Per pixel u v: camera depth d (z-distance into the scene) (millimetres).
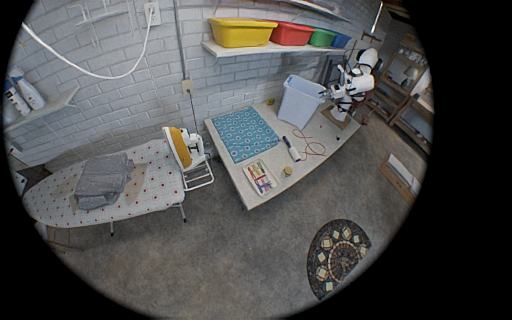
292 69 1205
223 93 1072
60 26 358
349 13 974
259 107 1262
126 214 455
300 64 1205
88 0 364
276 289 600
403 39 1280
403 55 1375
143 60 678
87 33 452
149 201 510
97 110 720
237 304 535
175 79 838
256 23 525
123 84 709
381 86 2221
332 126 1056
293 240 916
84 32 441
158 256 830
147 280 645
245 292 612
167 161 668
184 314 459
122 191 522
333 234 862
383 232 680
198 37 721
